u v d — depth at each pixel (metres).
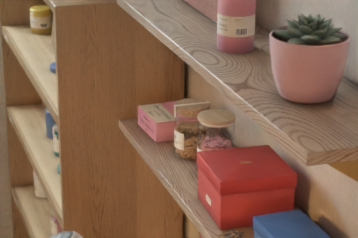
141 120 2.278
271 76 1.644
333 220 1.753
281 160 1.844
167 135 2.201
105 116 2.424
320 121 1.436
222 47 1.780
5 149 3.842
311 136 1.376
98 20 2.327
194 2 2.096
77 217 2.500
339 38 1.502
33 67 2.803
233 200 1.768
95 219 2.520
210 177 1.804
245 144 2.136
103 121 2.427
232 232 1.764
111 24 2.342
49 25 3.152
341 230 1.726
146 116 2.238
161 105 2.292
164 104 2.300
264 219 1.690
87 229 2.522
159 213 2.579
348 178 1.678
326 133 1.388
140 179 2.522
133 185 2.522
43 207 3.312
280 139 1.401
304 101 1.497
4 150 3.842
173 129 2.201
